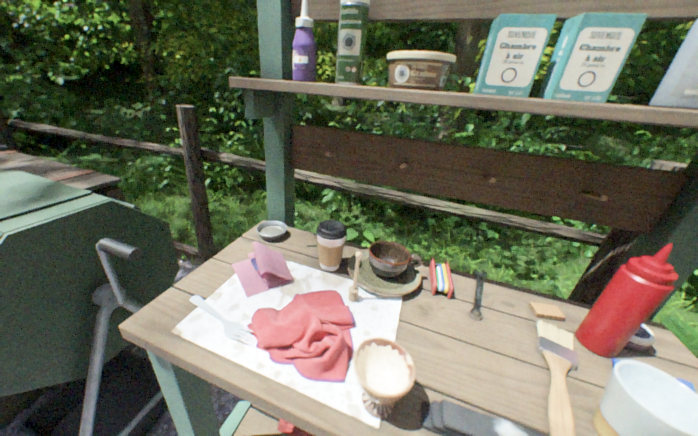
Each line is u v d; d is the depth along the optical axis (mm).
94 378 628
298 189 2696
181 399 507
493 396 363
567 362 404
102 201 614
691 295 1743
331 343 381
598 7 406
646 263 373
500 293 553
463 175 570
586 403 362
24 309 518
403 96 422
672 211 464
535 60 393
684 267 467
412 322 470
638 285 375
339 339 374
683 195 451
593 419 341
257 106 560
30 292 521
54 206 573
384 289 525
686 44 344
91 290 624
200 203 1068
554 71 398
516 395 366
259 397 345
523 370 400
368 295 518
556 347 425
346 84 497
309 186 2732
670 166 517
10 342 508
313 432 330
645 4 388
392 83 463
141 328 423
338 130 632
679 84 351
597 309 426
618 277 399
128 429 753
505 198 558
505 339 449
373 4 508
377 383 331
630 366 323
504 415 343
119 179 1097
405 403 348
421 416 335
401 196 801
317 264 602
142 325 428
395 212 2506
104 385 1080
